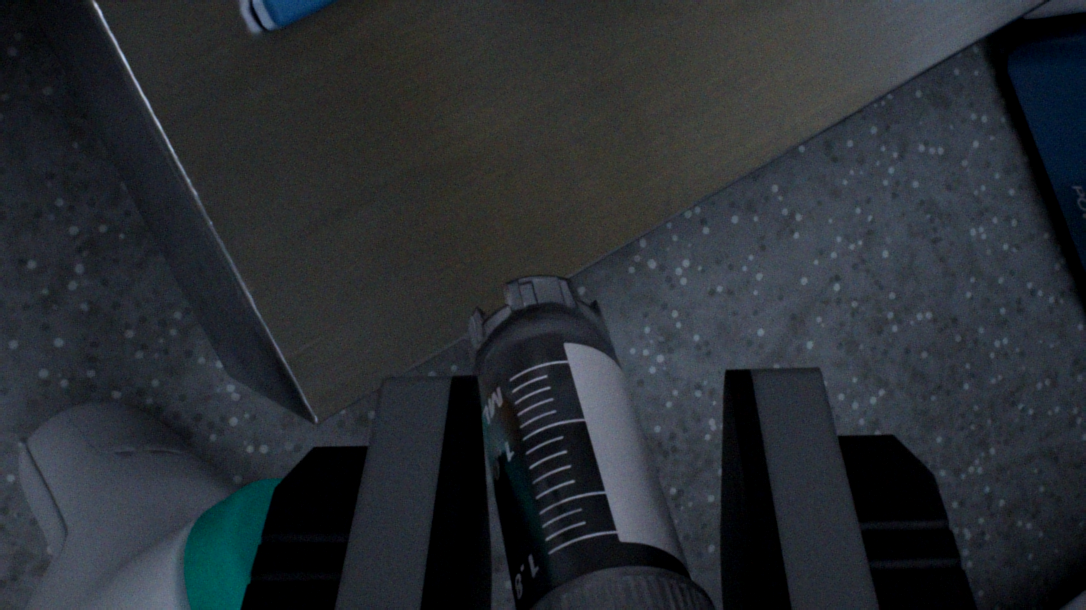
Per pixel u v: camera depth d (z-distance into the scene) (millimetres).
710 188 250
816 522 97
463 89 233
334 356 228
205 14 218
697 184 249
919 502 104
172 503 187
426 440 106
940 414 358
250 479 297
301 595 98
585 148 241
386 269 230
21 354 279
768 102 253
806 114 256
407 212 231
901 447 110
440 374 310
